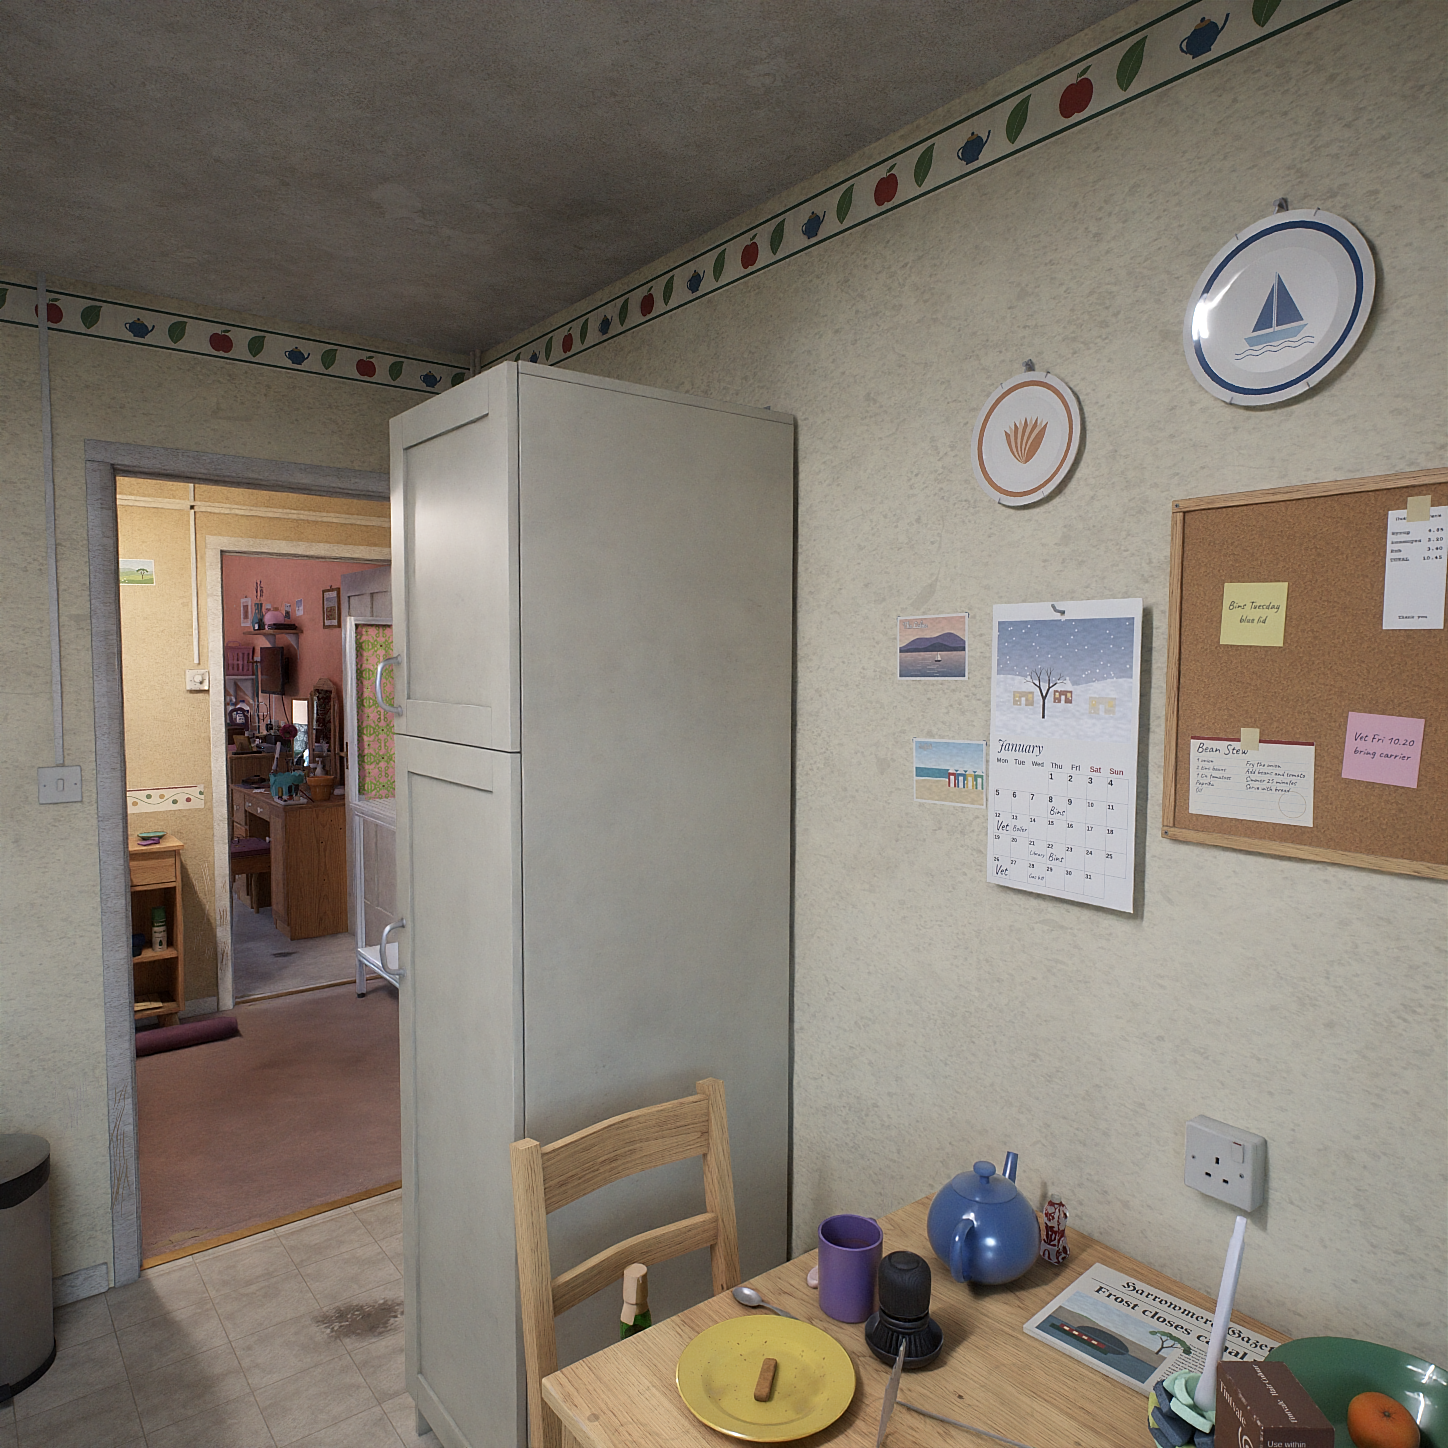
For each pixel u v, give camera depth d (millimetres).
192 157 1794
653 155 1779
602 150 1762
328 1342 2334
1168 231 1334
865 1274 1257
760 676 1869
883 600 1753
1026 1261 1317
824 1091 1916
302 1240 2740
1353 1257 1203
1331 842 1197
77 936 2451
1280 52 1218
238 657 8188
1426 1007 1135
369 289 2436
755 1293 1312
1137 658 1362
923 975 1713
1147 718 1382
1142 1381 1154
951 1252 1287
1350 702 1176
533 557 1577
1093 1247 1428
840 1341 1229
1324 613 1194
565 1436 1160
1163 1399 1034
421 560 1844
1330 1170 1220
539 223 2060
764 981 1914
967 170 1582
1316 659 1203
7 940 2366
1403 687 1133
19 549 2341
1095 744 1415
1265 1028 1274
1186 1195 1363
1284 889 1250
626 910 1717
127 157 1795
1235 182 1265
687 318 2165
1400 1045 1156
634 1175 1756
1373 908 1173
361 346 2783
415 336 2793
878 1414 1111
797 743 1940
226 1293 2511
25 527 2345
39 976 2408
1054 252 1468
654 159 1793
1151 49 1343
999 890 1584
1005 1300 1309
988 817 1562
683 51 1473
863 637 1793
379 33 1434
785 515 1885
